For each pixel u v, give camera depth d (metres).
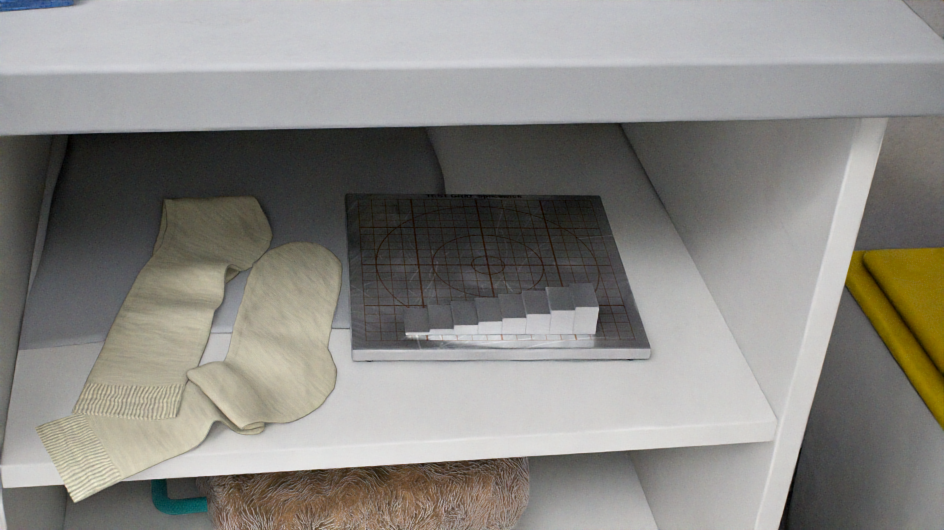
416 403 0.891
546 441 0.877
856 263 1.461
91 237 1.021
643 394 0.913
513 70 0.665
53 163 1.109
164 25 0.671
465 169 1.142
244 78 0.644
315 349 0.926
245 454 0.843
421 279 0.982
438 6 0.710
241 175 1.107
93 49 0.644
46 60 0.632
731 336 0.973
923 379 1.302
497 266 1.002
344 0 0.709
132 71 0.634
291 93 0.653
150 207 1.060
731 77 0.686
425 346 0.918
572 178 1.142
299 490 1.036
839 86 0.699
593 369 0.932
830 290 0.838
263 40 0.664
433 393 0.900
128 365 0.900
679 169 1.076
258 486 1.041
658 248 1.062
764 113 0.701
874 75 0.699
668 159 1.101
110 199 1.066
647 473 1.189
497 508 1.080
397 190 1.104
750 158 0.931
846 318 1.455
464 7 0.711
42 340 0.917
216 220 1.033
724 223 0.984
